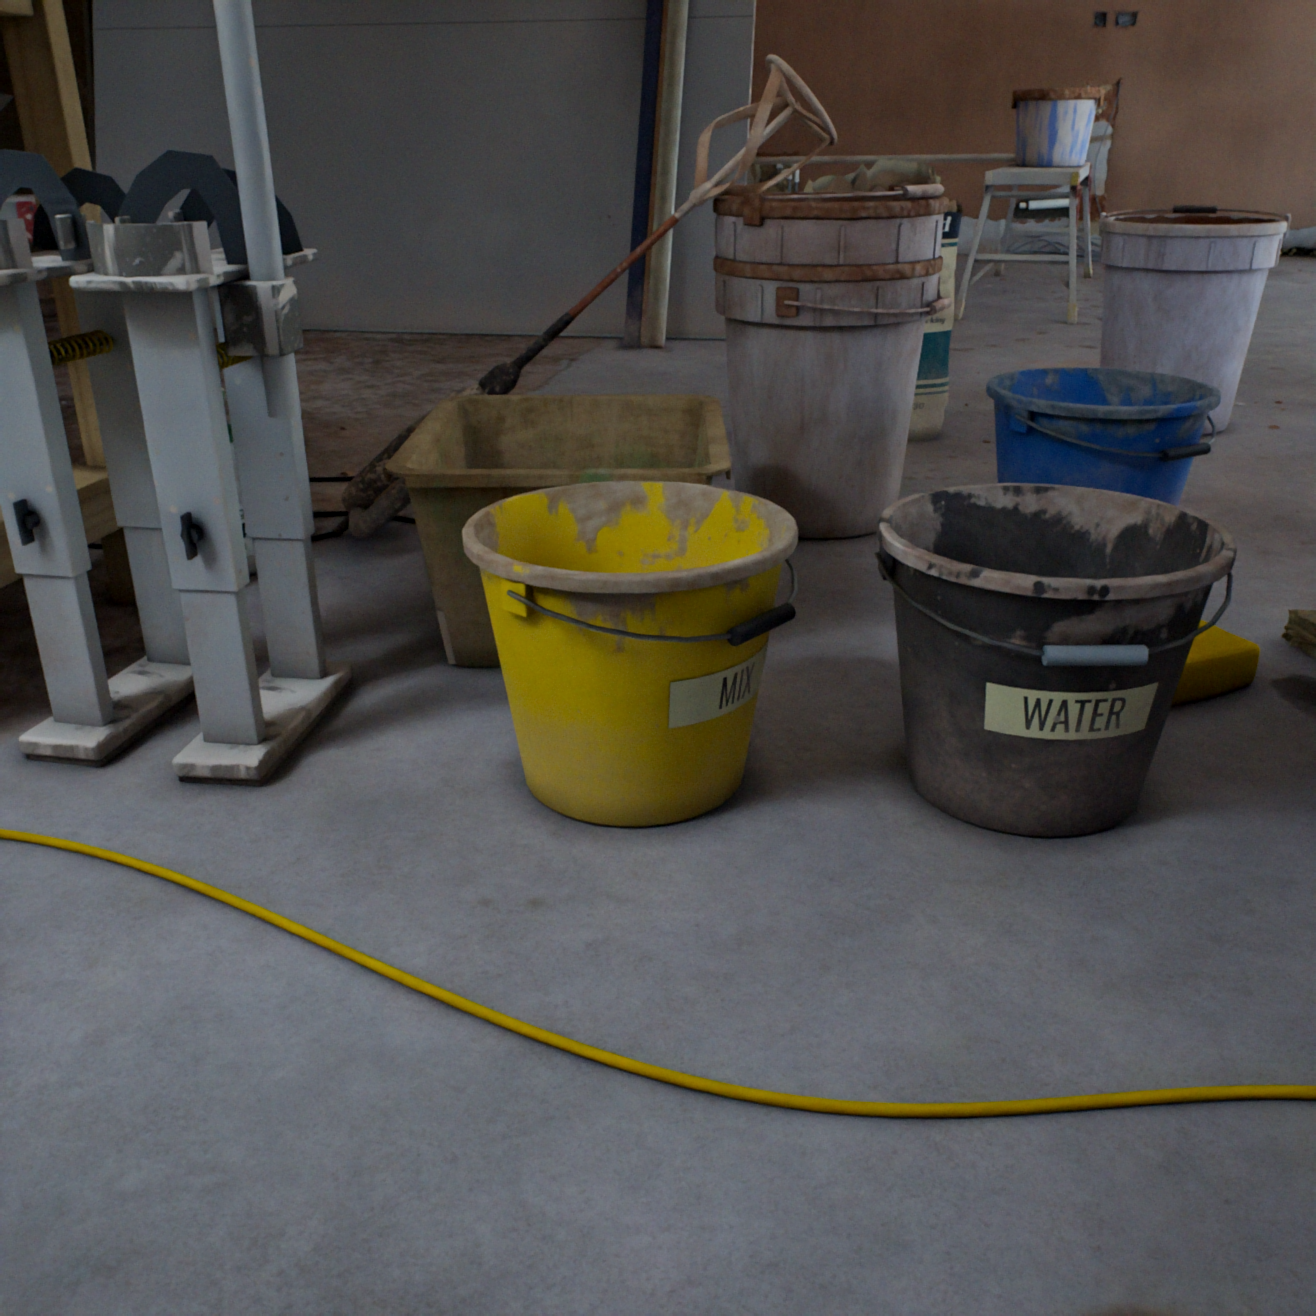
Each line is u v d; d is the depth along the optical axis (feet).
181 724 4.621
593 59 12.969
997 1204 2.534
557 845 3.815
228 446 3.904
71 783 4.207
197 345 3.706
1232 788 4.117
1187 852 3.755
